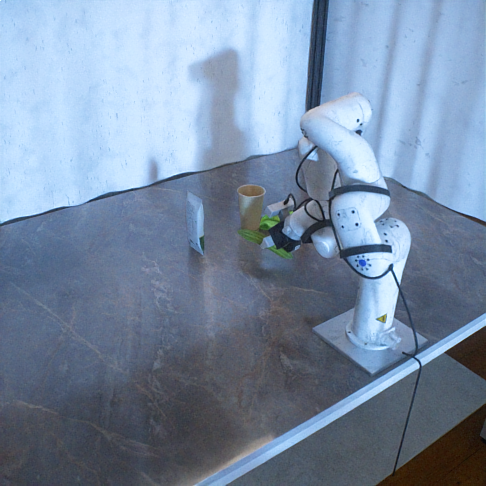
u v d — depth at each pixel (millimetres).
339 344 1432
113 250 1800
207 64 2139
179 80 2127
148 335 1459
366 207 1215
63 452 1136
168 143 2208
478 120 1926
